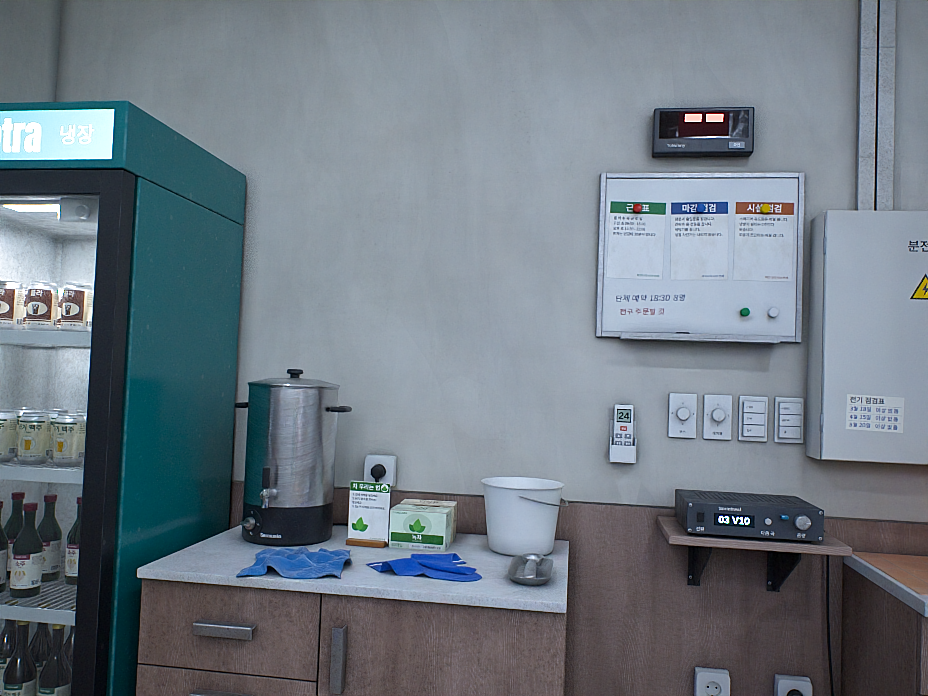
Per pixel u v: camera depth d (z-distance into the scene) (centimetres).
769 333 198.1
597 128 208.5
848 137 198.6
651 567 201.1
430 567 166.3
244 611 157.0
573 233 208.2
